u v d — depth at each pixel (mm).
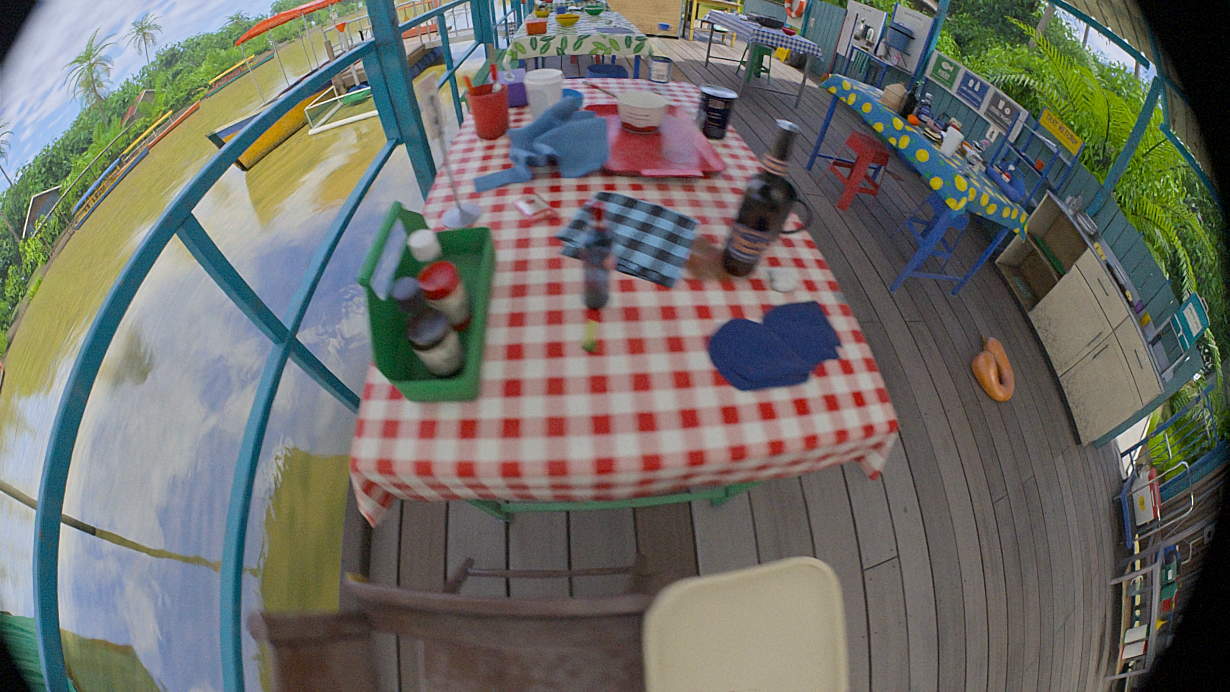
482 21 2188
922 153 1085
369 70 972
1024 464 954
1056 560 620
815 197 1928
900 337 1368
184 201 367
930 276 1401
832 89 1574
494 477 380
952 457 1041
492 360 447
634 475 392
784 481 1061
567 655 394
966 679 512
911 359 1303
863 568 875
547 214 588
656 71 873
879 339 1358
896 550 886
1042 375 1217
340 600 796
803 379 421
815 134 2521
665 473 396
